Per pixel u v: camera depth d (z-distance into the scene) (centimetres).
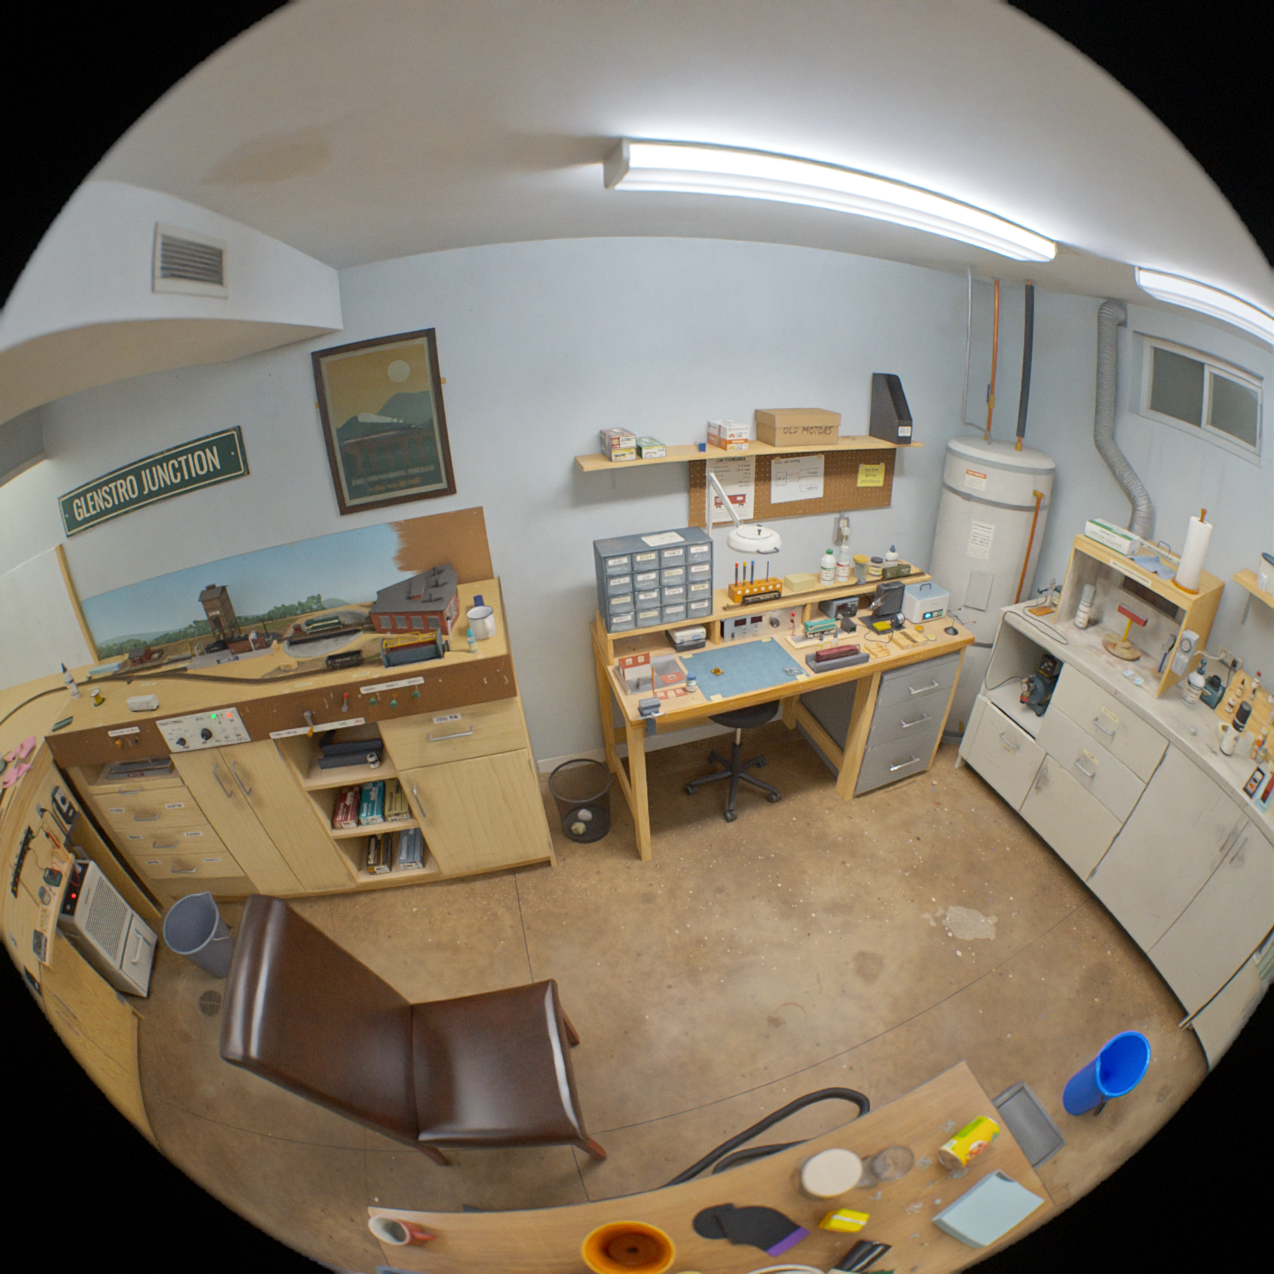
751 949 179.8
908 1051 134.9
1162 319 133.5
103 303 33.7
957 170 71.7
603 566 188.2
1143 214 51.5
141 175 27.1
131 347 57.1
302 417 166.7
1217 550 139.2
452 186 89.2
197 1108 89.6
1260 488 109.5
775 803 243.5
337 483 179.8
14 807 86.5
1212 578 138.8
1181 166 19.7
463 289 164.2
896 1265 34.3
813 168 82.8
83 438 132.1
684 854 221.5
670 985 169.1
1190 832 117.3
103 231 26.5
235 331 89.4
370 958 173.7
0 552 124.8
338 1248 53.6
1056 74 21.2
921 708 223.6
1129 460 176.5
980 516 216.9
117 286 35.7
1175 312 121.4
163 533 164.2
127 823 148.2
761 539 169.4
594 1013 160.1
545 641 236.1
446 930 188.5
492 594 203.4
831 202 94.2
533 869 216.5
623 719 267.0
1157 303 122.7
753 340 200.7
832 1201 56.0
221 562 177.4
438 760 175.9
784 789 250.8
